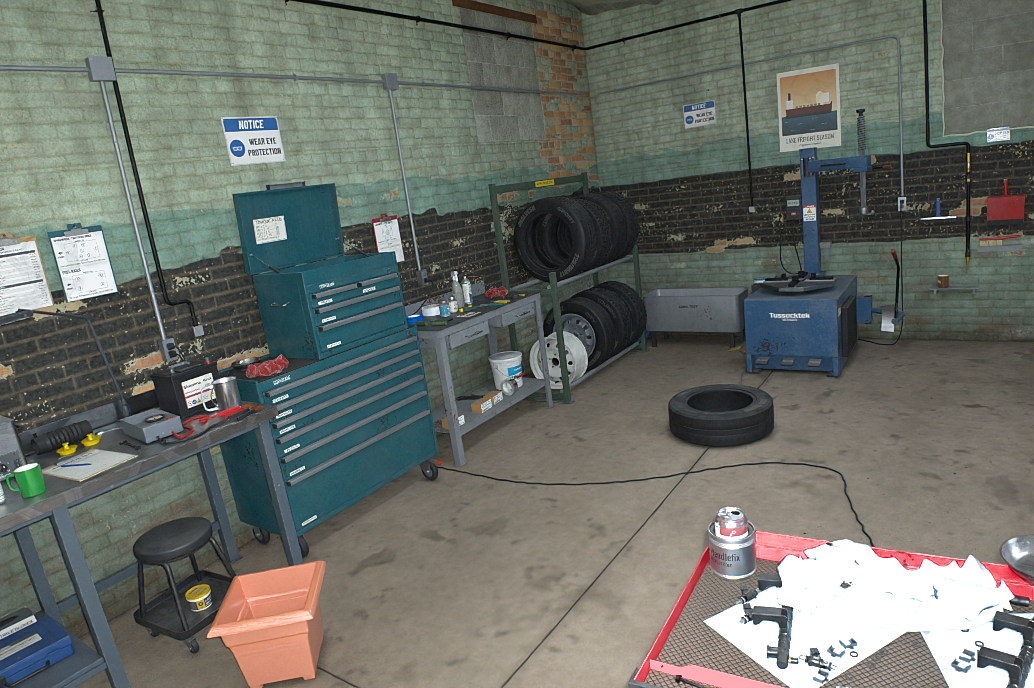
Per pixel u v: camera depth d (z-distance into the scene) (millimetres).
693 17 5745
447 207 4819
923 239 5207
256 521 3361
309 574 2624
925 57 4831
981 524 2763
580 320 5556
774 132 5637
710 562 1369
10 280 2582
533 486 3776
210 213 3324
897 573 1210
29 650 2252
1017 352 4773
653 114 6197
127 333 3002
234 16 3382
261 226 3524
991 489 3020
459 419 4281
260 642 2335
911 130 5050
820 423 4062
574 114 6269
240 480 3336
